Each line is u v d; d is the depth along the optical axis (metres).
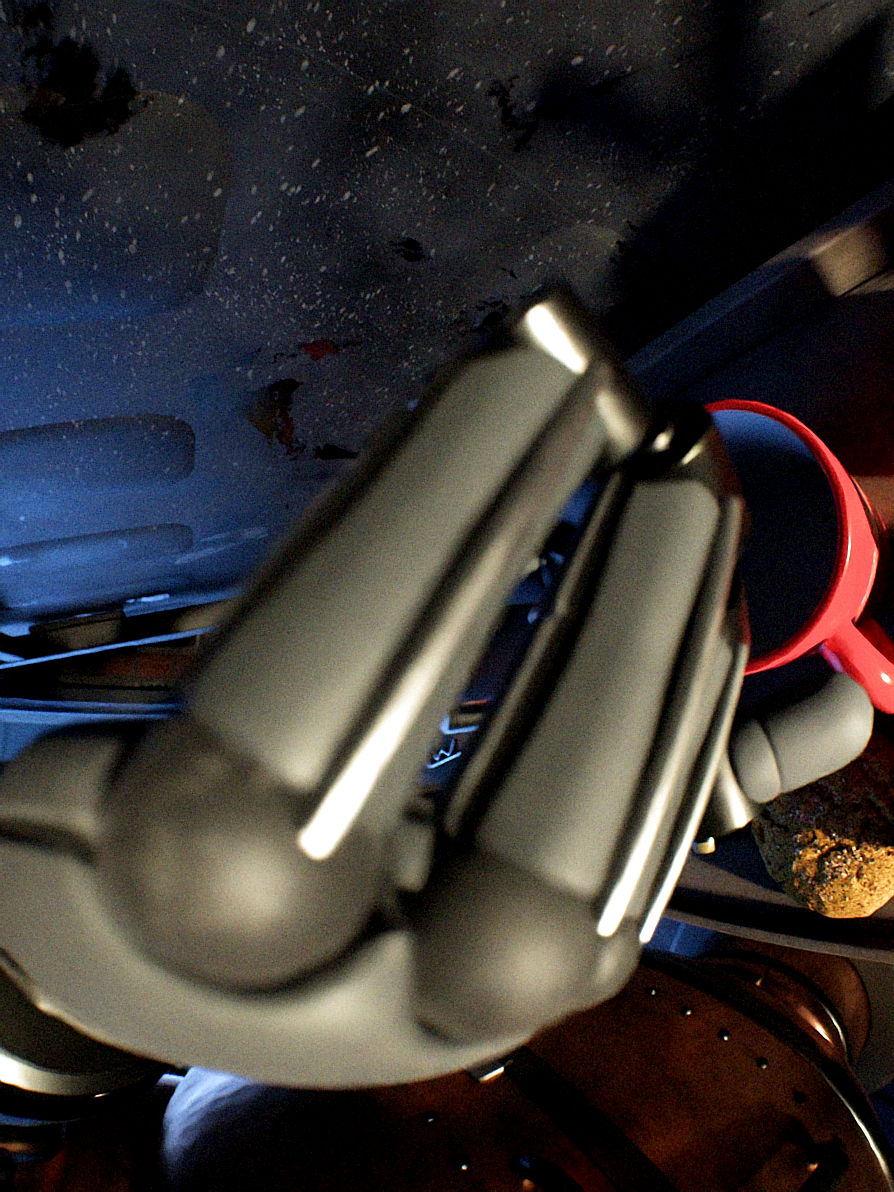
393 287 0.192
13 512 0.253
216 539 0.460
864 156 0.108
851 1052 0.163
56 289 0.117
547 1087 0.128
